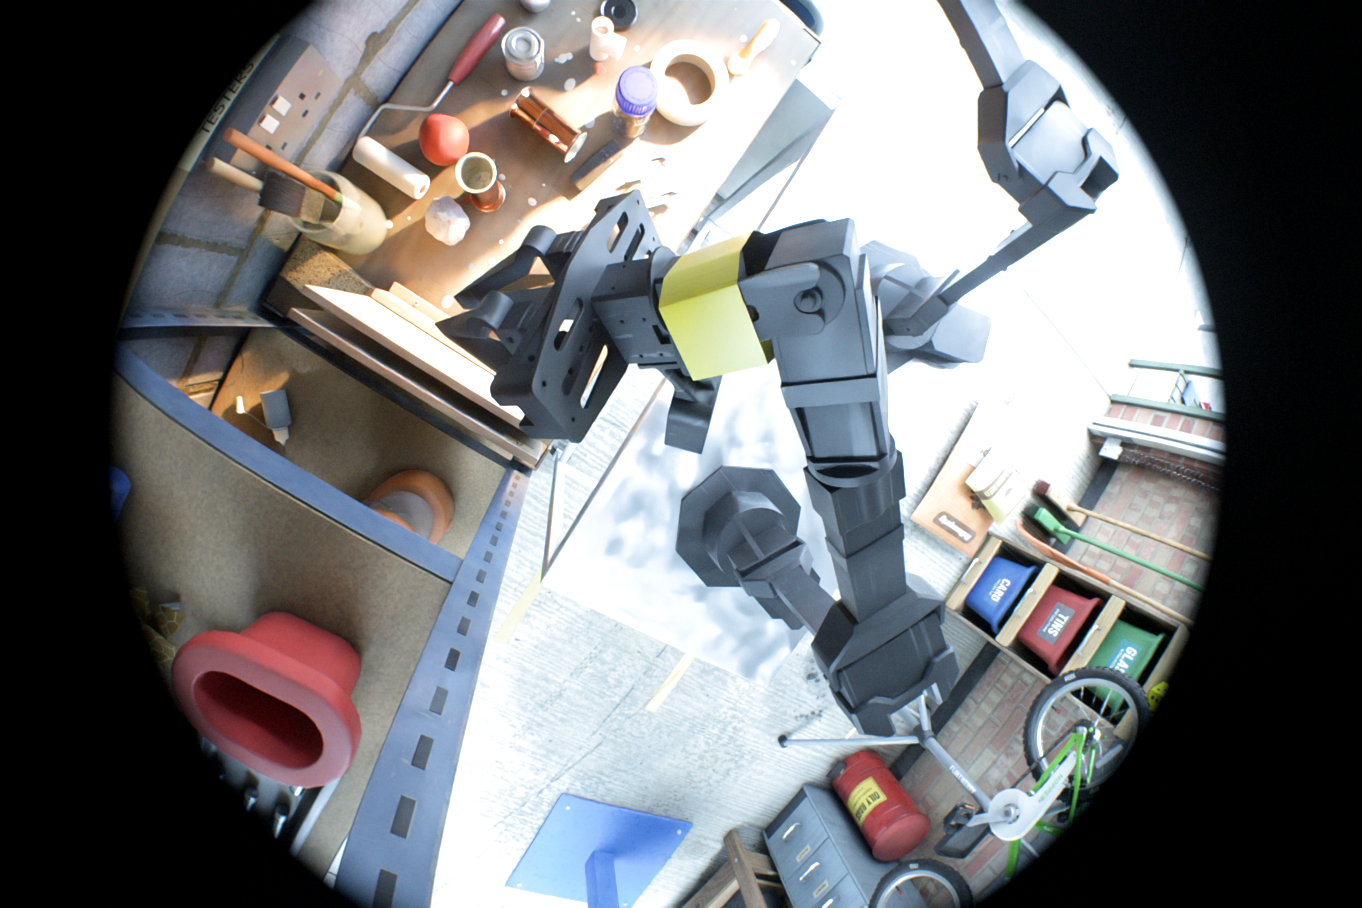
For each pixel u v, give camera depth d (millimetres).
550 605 1725
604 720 1862
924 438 830
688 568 788
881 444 228
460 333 250
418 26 547
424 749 218
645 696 1875
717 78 643
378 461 677
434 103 586
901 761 2213
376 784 186
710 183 694
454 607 339
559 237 263
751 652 843
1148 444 1806
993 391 1927
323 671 313
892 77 1598
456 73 581
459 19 584
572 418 220
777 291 182
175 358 494
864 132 707
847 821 2023
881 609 320
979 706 2054
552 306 208
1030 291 1877
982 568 1983
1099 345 2011
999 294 807
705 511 765
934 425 829
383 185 610
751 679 855
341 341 443
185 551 322
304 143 504
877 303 235
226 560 331
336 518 345
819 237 192
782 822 2108
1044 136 333
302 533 339
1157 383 2149
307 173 475
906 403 809
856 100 1591
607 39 583
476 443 728
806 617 510
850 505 255
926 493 1952
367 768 385
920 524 1902
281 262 606
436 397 474
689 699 1918
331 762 284
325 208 518
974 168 1725
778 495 784
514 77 613
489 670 1728
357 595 356
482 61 603
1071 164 331
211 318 488
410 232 629
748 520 701
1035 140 334
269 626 319
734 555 687
